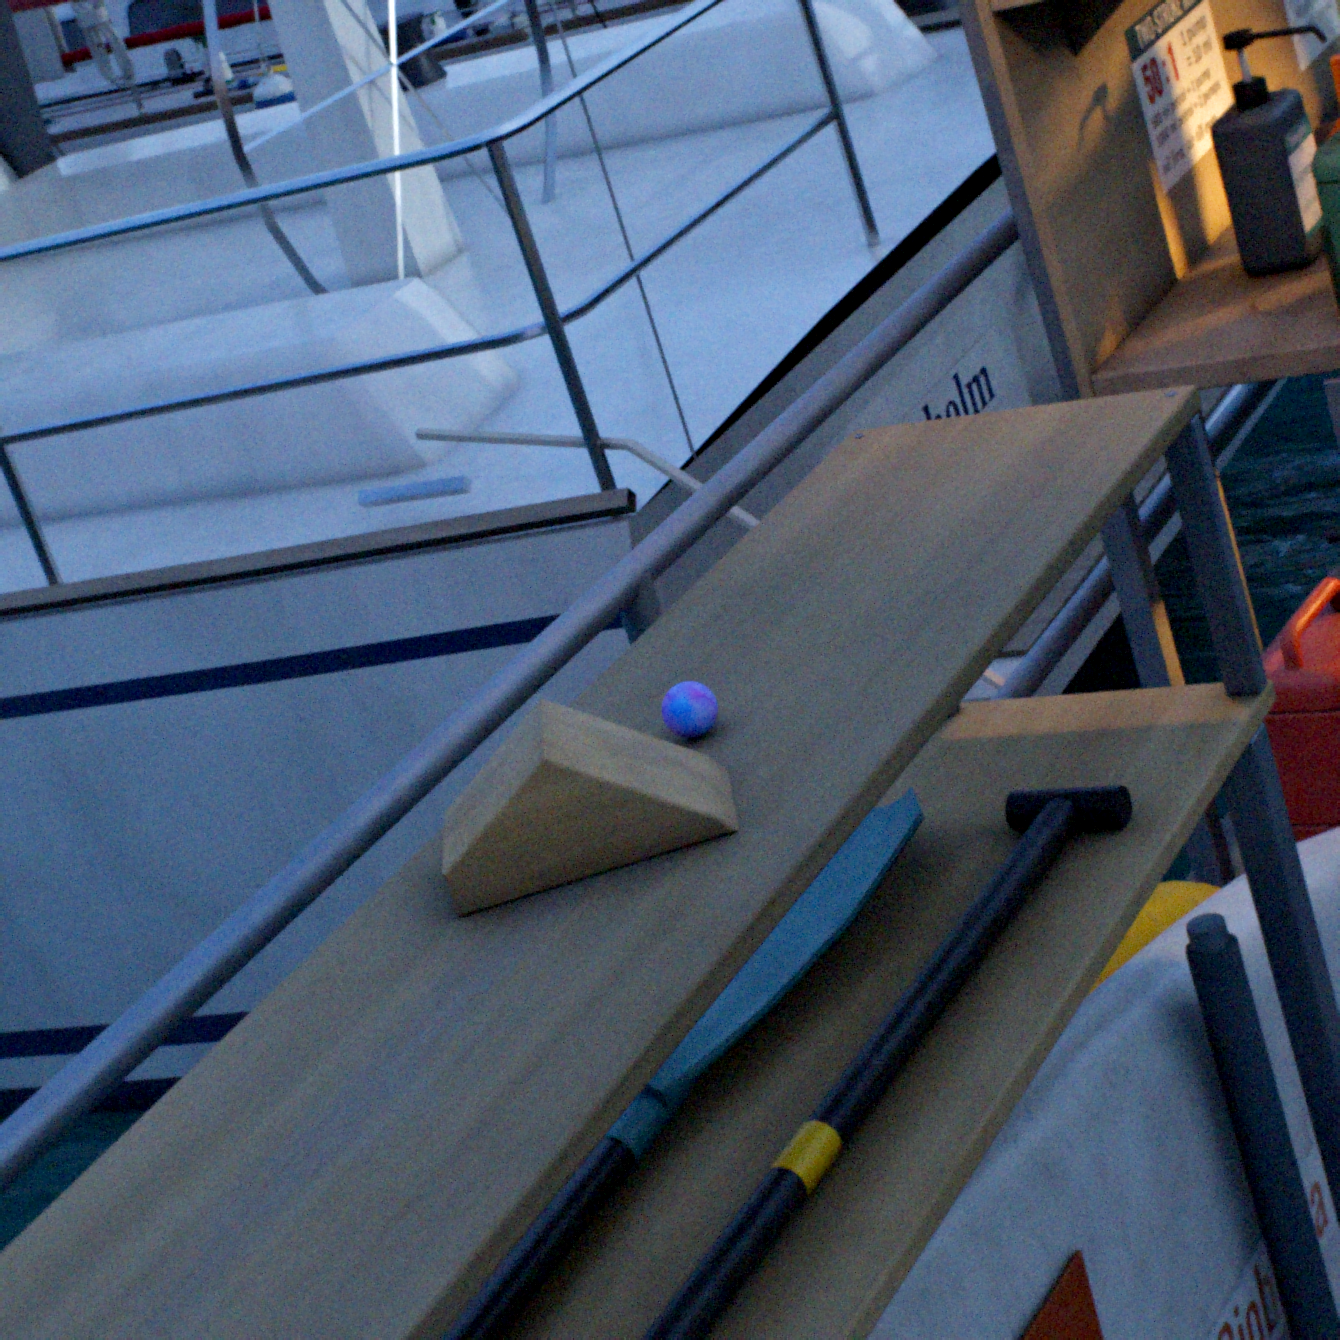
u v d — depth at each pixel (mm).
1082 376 3493
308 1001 1724
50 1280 1510
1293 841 2353
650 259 4934
